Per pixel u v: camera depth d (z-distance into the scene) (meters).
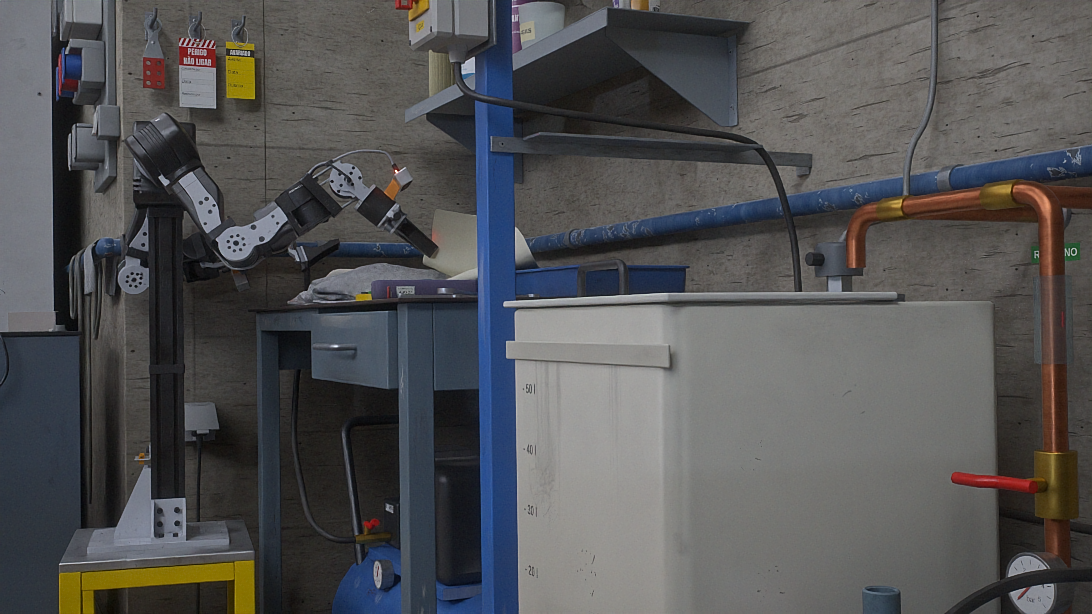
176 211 2.235
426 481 1.691
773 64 1.897
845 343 1.225
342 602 2.395
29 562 2.490
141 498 2.211
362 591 2.331
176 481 2.237
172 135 2.068
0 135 3.295
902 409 1.254
